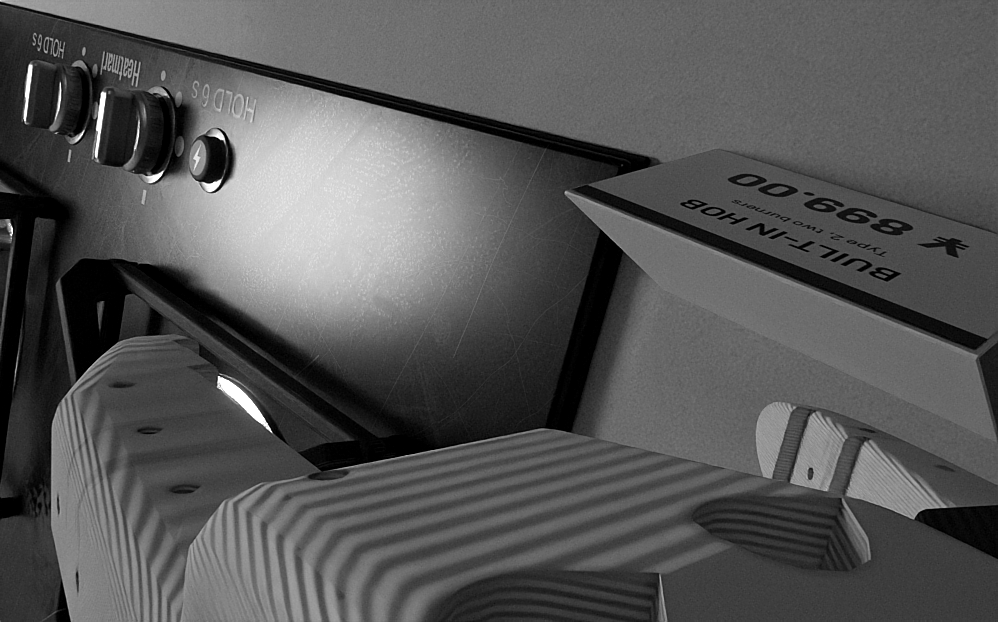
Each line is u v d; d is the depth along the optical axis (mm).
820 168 199
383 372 299
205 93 395
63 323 392
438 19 294
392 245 297
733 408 213
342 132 319
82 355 387
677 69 226
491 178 263
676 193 183
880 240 165
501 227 260
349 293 314
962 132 178
